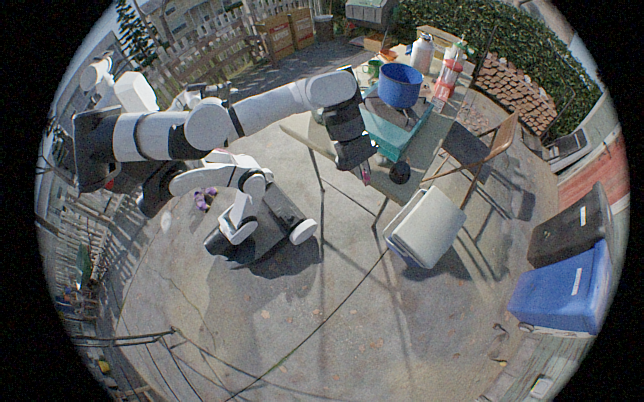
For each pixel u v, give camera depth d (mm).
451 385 712
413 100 537
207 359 918
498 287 974
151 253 1299
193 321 1054
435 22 1620
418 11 1575
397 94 515
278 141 1611
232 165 675
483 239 1139
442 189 1321
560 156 1048
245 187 768
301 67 2118
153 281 1185
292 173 1470
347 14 1790
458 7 1087
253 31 1819
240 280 1186
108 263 1265
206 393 746
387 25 1787
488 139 1480
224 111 229
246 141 1657
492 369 670
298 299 1121
